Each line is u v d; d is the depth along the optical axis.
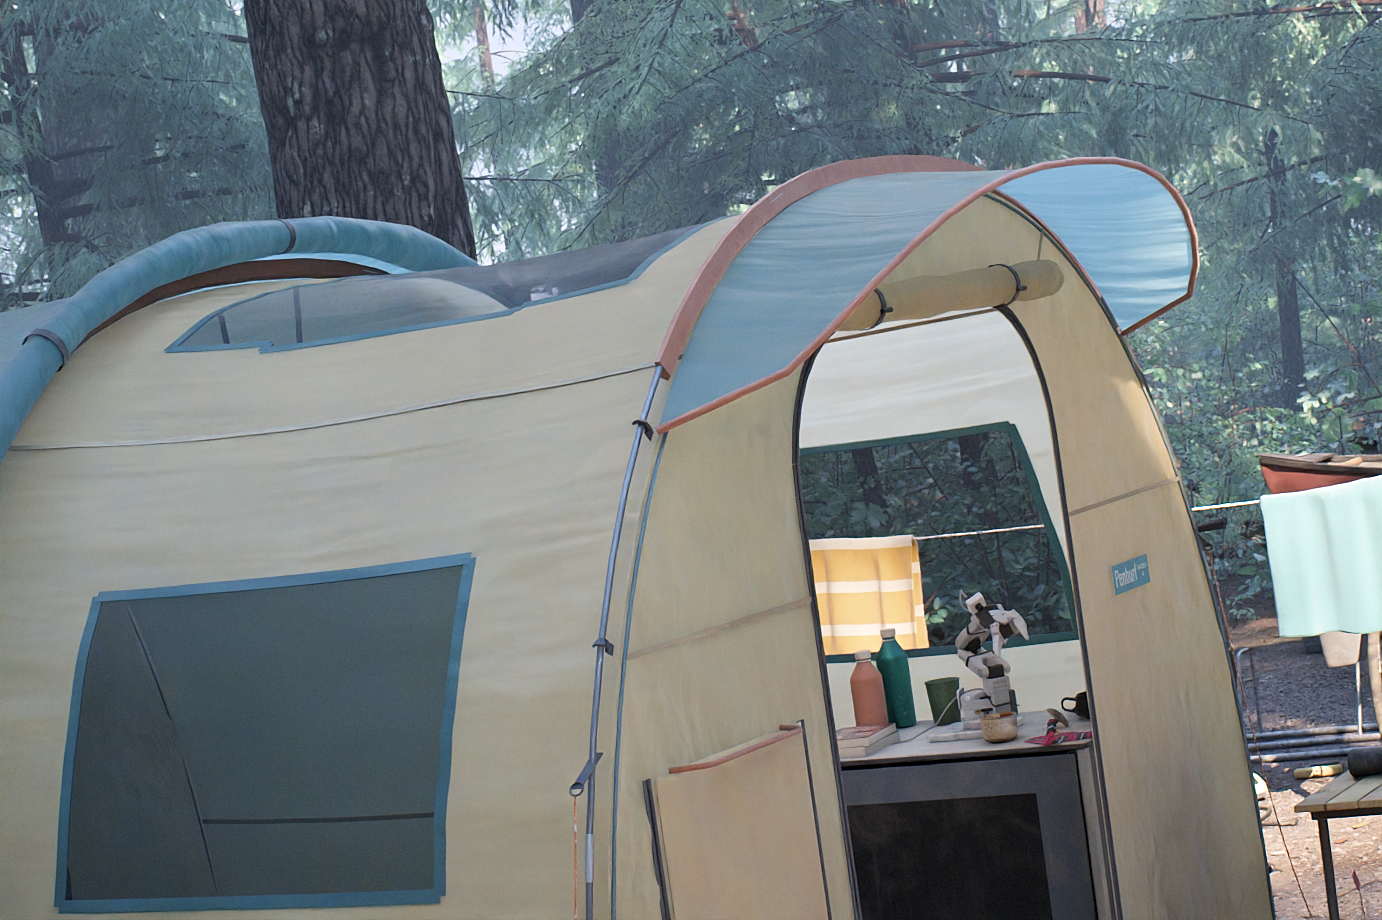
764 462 5.490
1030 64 19.600
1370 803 6.486
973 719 7.054
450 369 5.675
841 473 7.386
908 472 7.317
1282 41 22.754
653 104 19.510
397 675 5.252
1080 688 7.356
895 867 6.931
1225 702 7.146
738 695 5.300
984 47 19.860
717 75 18.761
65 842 5.487
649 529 5.130
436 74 9.825
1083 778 6.716
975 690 7.472
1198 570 7.134
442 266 7.222
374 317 6.029
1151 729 6.766
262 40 9.789
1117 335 6.894
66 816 5.501
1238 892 7.065
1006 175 5.615
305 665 5.367
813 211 5.658
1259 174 18.739
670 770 5.067
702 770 5.147
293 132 9.719
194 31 15.332
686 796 5.086
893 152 20.444
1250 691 13.402
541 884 4.957
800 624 5.524
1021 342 6.984
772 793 5.338
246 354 6.043
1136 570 6.795
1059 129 18.325
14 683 5.659
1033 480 7.212
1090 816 6.710
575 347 5.522
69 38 16.138
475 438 5.455
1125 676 6.689
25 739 5.598
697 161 20.498
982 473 7.252
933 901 6.888
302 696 5.345
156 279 6.357
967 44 19.964
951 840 6.863
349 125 9.643
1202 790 6.963
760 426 5.505
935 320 6.977
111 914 5.398
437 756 5.144
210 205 17.179
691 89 18.879
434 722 5.171
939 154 19.142
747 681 5.334
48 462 5.960
